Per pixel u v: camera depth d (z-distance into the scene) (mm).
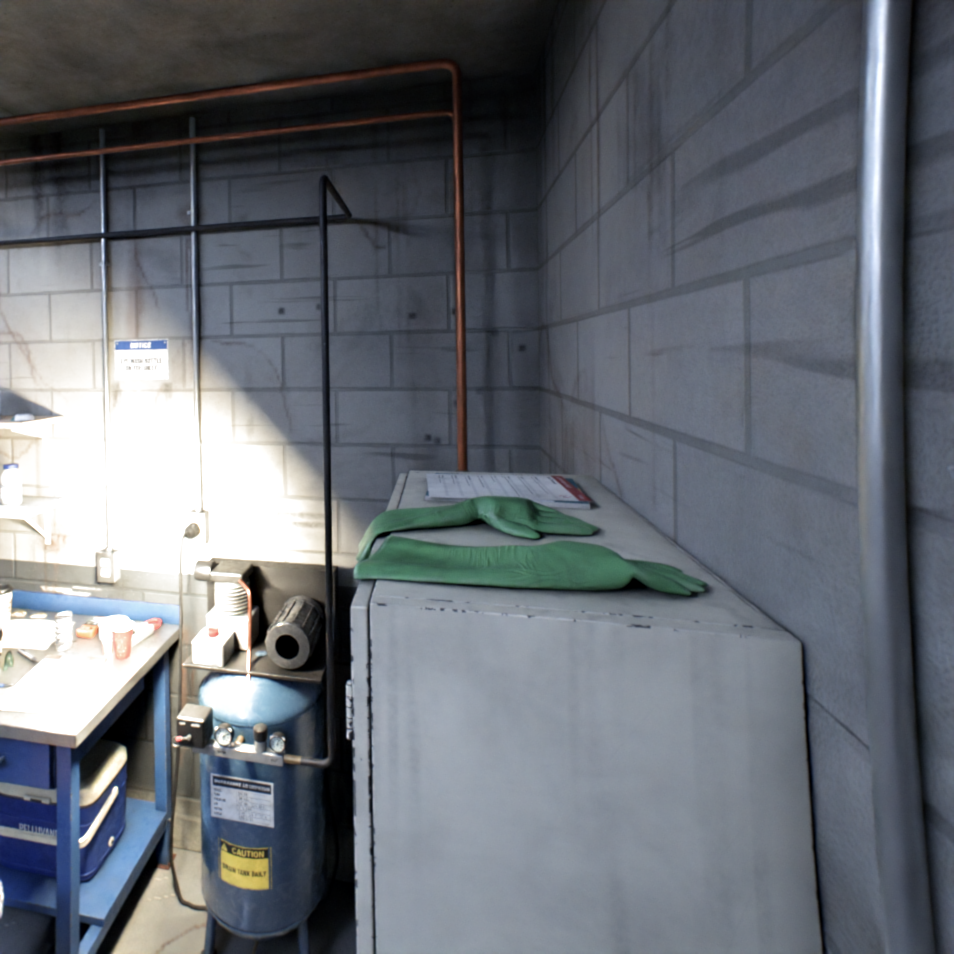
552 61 1684
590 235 1286
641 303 963
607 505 1026
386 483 2127
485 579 669
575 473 1466
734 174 657
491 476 1238
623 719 580
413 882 631
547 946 601
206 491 2294
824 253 508
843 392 487
